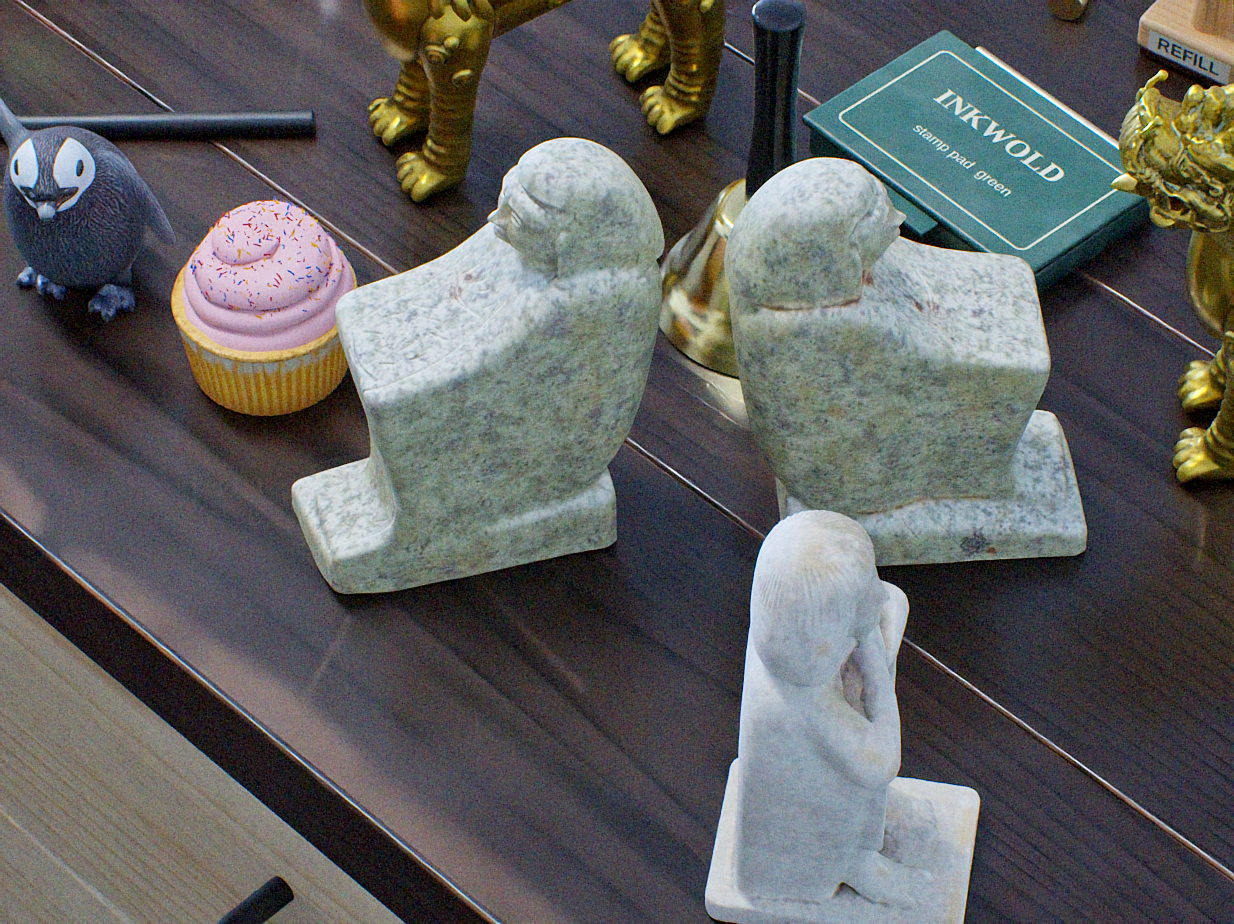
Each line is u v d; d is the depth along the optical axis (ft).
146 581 3.908
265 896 4.177
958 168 4.255
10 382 4.105
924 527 3.887
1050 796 3.717
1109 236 4.227
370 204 4.300
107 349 4.140
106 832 4.529
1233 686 3.813
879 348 3.675
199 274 3.999
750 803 3.455
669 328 4.145
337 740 3.764
